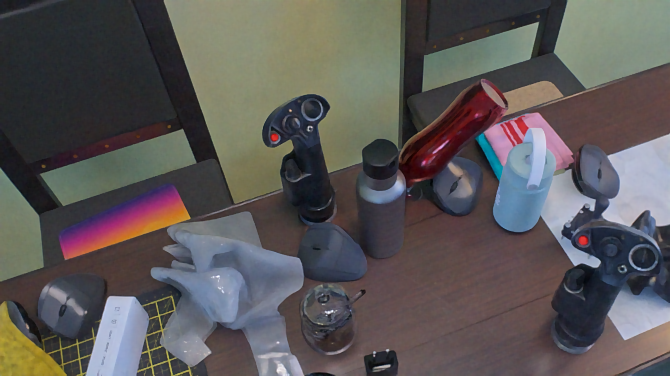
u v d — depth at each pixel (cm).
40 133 139.2
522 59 205.2
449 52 190.1
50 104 134.2
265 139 82.7
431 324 89.2
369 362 80.7
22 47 121.2
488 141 106.8
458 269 94.2
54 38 122.4
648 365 83.5
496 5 159.8
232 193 205.4
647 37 220.7
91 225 154.3
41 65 126.0
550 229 97.4
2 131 135.6
